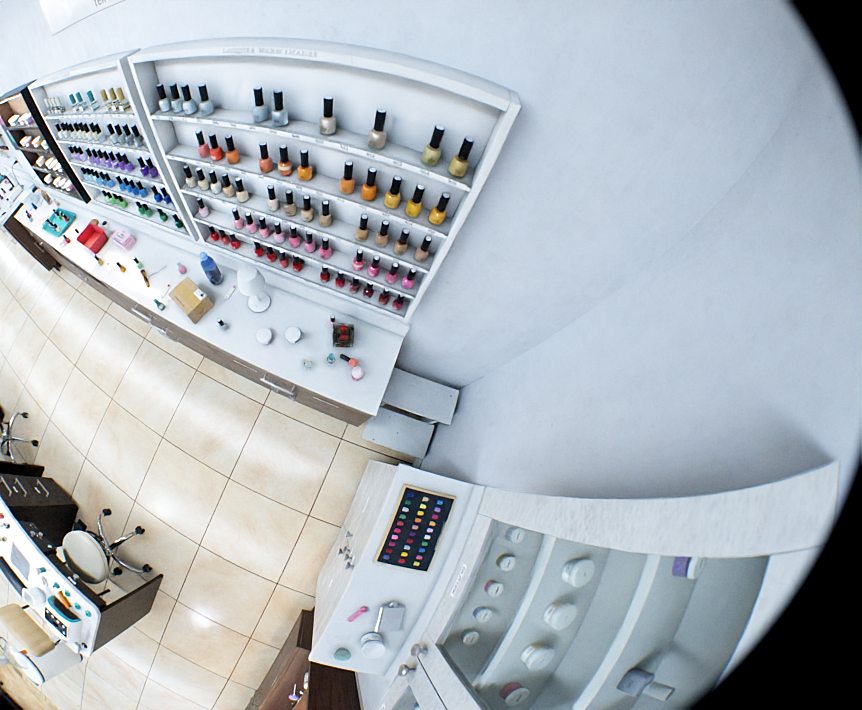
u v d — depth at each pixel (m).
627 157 0.332
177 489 1.457
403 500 0.833
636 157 0.321
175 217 0.997
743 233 0.196
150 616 0.927
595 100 0.294
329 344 1.156
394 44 0.361
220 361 1.600
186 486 1.477
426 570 0.710
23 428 1.358
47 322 1.833
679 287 0.356
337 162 0.605
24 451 1.271
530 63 0.303
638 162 0.325
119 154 0.782
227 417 1.728
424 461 1.539
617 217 0.430
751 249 0.179
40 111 0.609
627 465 0.346
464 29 0.301
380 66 0.347
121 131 0.671
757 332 0.155
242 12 0.357
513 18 0.256
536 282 0.681
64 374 1.663
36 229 1.322
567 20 0.218
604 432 0.451
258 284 1.038
